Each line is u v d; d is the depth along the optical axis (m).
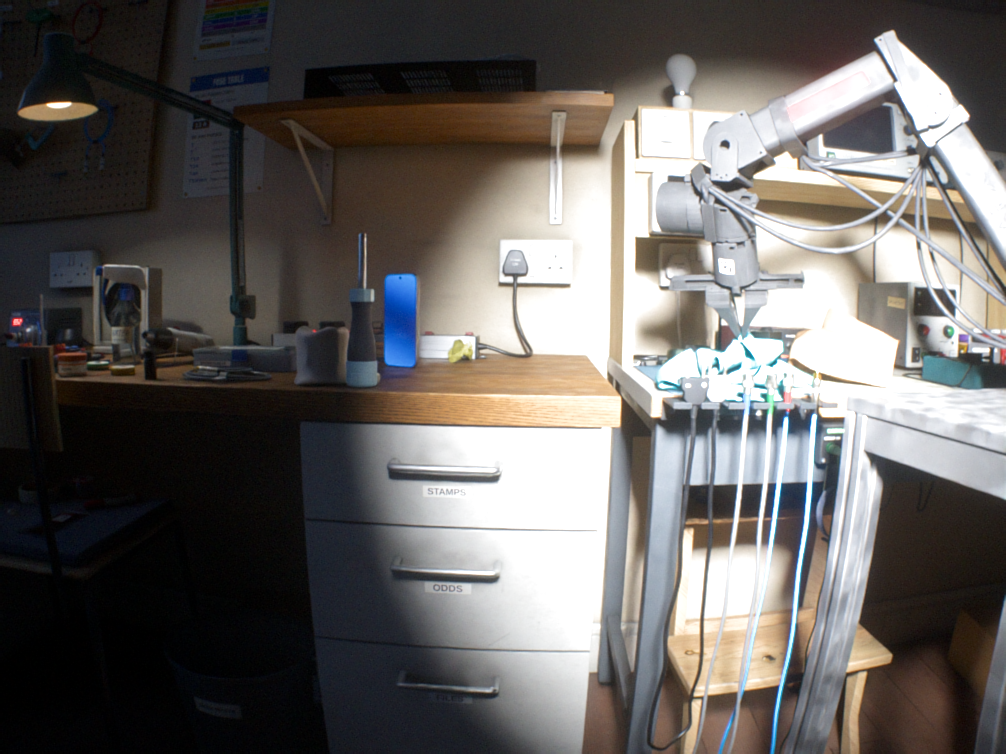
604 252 1.449
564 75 1.420
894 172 1.161
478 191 1.449
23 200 1.469
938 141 0.636
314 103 1.130
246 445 1.516
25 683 1.196
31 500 1.087
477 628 0.874
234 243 1.340
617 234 1.302
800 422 0.876
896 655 1.417
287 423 1.507
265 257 1.478
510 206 1.449
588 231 1.446
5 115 1.453
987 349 1.146
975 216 0.619
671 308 1.453
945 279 1.417
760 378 0.838
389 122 1.241
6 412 0.820
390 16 1.422
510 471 0.855
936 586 1.480
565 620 0.869
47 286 1.508
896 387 0.897
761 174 1.163
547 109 1.149
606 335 1.463
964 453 0.507
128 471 1.537
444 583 0.870
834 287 1.433
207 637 1.097
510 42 1.418
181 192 1.474
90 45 1.429
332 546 0.873
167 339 1.085
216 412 0.858
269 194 1.466
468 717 0.887
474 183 1.447
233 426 1.513
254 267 1.481
